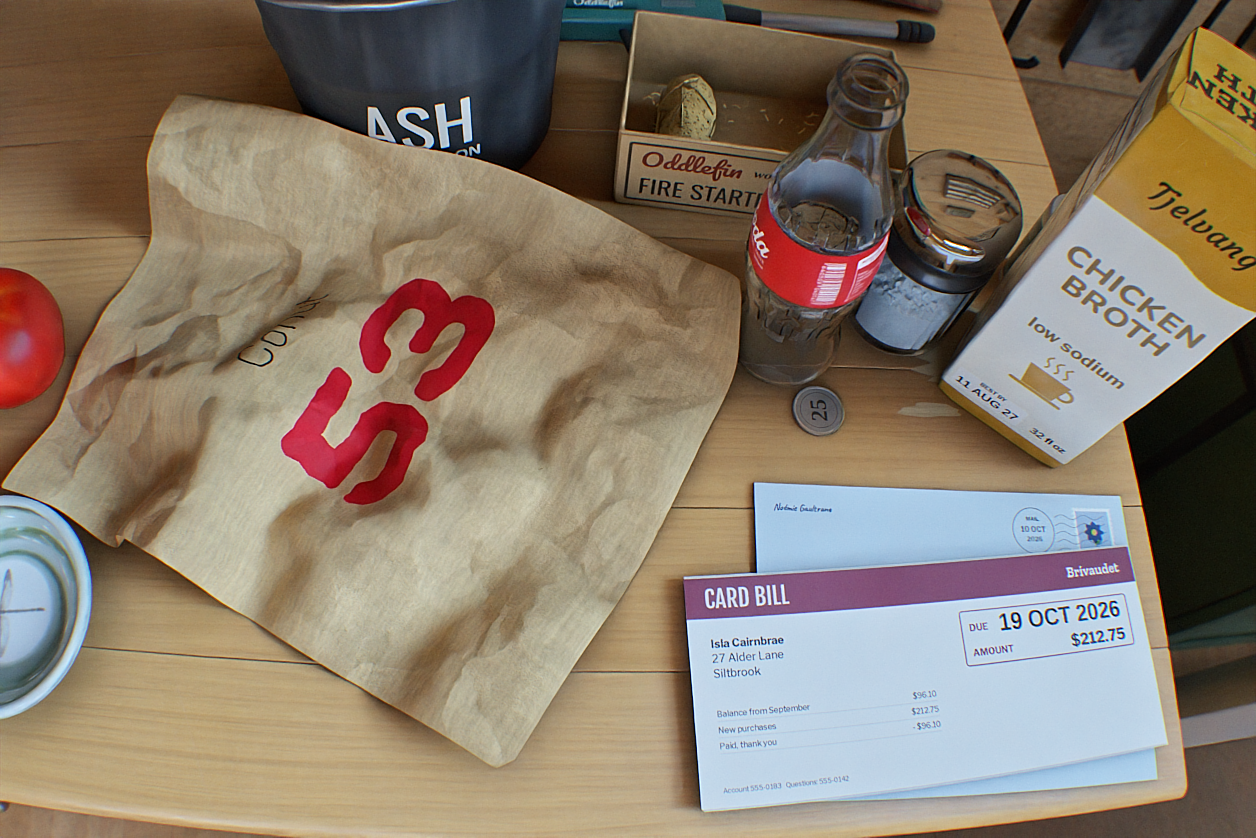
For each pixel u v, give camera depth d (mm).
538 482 365
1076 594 359
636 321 400
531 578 350
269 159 378
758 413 391
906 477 383
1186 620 969
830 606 353
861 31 487
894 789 323
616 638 348
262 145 375
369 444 372
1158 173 242
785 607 351
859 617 351
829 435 389
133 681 327
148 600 341
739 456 382
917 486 381
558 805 320
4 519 334
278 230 397
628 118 454
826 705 336
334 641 333
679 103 424
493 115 384
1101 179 260
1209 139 221
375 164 387
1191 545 968
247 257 408
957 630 351
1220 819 454
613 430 370
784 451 384
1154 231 258
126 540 350
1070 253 290
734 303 379
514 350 381
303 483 360
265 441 344
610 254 404
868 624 350
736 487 376
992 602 356
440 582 348
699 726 330
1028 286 315
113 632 334
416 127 370
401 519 342
